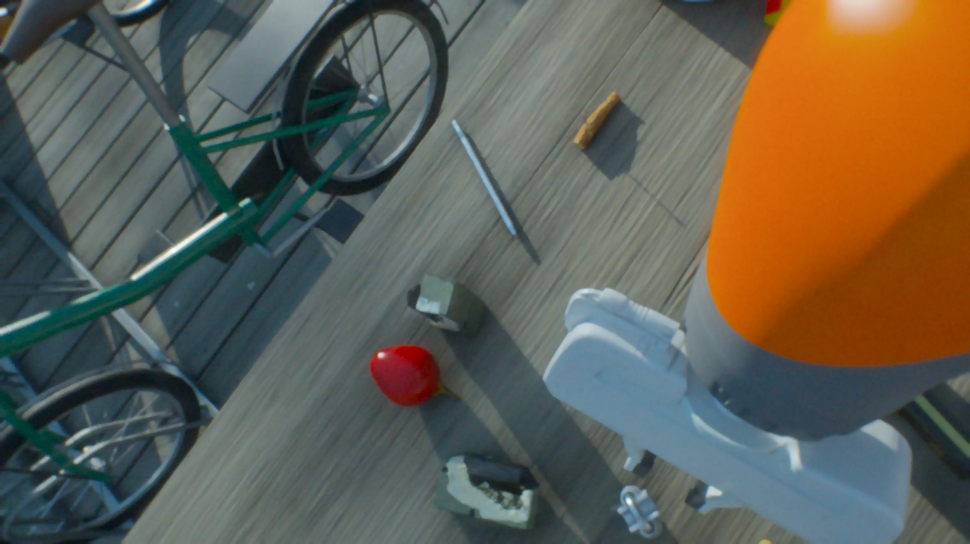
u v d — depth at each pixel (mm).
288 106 1302
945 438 401
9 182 2207
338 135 1817
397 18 1895
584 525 495
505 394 547
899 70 168
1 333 1085
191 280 1815
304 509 569
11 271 2067
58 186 2122
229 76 1207
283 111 1311
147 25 2252
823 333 220
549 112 623
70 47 2351
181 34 2179
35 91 2330
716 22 600
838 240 194
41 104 2294
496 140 632
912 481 439
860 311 203
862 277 193
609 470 502
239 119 1961
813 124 192
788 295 222
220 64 2067
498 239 596
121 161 2065
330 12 1290
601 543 487
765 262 226
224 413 627
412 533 533
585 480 505
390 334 599
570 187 591
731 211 243
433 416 560
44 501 1659
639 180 572
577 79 626
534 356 550
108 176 2062
